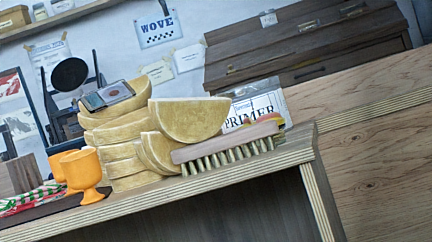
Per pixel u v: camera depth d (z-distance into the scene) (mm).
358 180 1923
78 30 4738
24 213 1797
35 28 4578
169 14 4619
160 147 1559
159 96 4677
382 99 1894
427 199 1896
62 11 4520
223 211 1935
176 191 1477
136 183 1620
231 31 4530
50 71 4791
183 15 4609
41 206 1835
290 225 1906
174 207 1958
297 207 1900
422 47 1864
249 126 1544
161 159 1562
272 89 1773
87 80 4415
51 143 4529
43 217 1619
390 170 1906
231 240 1937
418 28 4366
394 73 1881
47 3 4761
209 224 1944
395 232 1916
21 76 4458
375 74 1890
